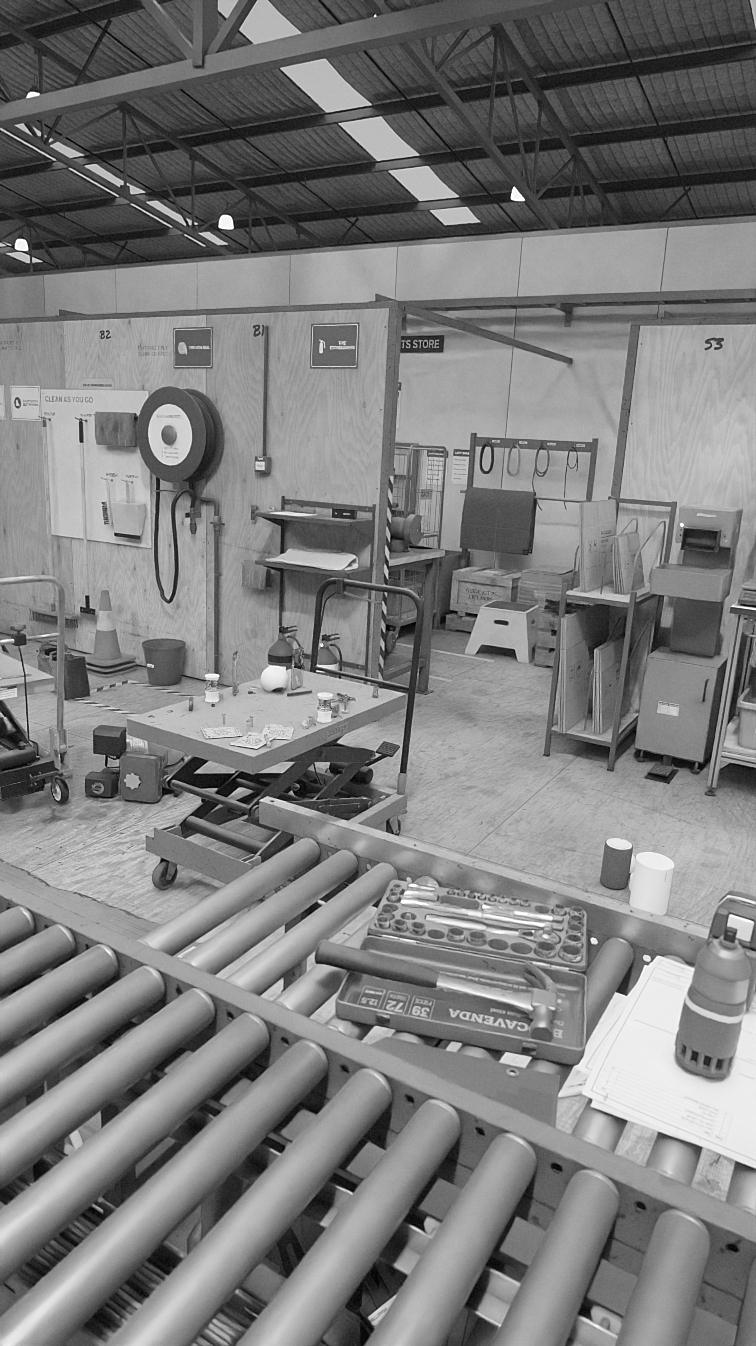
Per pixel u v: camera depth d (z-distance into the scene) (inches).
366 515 181.67
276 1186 31.50
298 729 107.78
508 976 48.42
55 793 140.91
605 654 169.55
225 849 129.17
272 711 114.28
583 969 47.86
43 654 197.67
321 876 59.34
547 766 169.73
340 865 61.18
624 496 183.51
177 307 346.48
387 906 53.27
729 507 164.49
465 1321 57.03
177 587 213.59
